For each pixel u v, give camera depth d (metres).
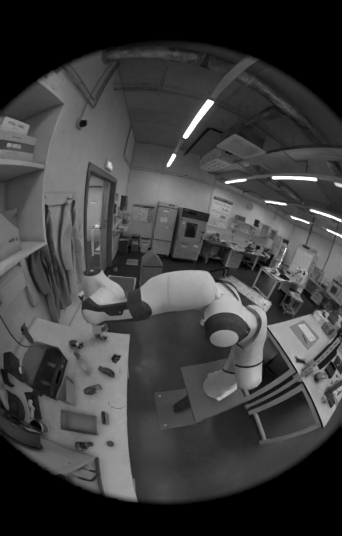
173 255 4.419
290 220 5.029
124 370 0.628
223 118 1.358
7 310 0.425
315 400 0.286
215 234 4.990
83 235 1.563
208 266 4.691
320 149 0.453
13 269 0.476
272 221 4.997
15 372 0.265
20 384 0.279
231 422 0.810
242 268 5.269
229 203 4.502
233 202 4.494
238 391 0.553
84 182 1.225
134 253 4.539
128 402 0.988
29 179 0.319
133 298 0.337
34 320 0.693
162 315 2.293
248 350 0.335
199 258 5.261
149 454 0.483
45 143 0.257
